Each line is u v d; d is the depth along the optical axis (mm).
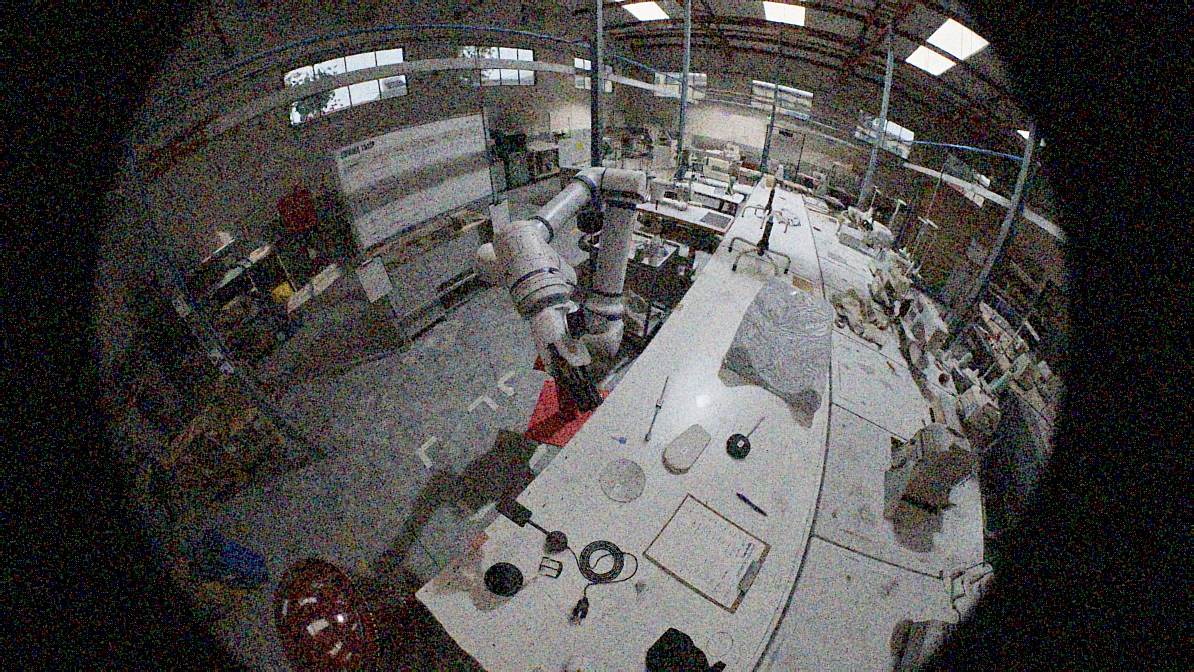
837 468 620
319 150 2921
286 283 2944
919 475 376
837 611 266
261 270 2737
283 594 200
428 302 2189
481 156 2030
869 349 1017
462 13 3290
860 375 902
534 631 392
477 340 2282
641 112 9341
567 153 4315
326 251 3765
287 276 3068
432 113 4309
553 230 770
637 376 1031
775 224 2390
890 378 850
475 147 1945
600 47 1704
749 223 2341
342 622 237
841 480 583
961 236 2020
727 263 1703
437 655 564
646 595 463
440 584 461
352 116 3110
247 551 481
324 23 1693
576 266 3189
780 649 250
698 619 389
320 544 848
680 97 3449
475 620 398
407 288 2024
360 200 1405
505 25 4252
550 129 6882
